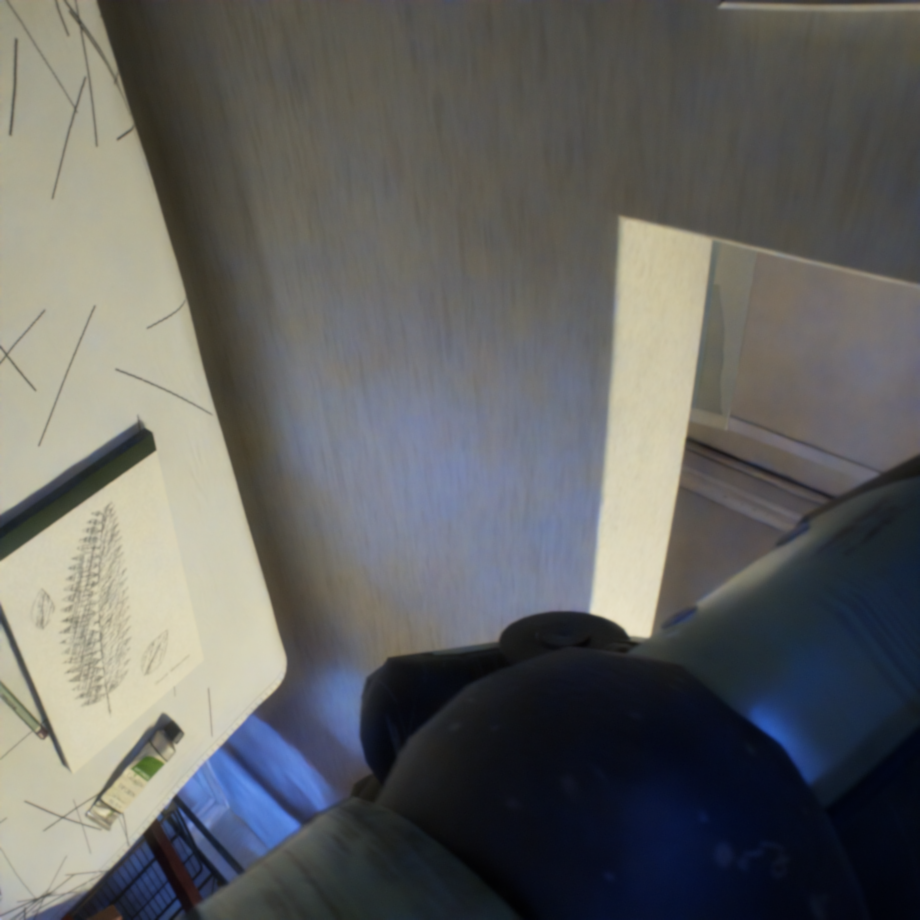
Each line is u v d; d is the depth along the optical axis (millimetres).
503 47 313
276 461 703
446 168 376
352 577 707
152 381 541
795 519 1127
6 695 534
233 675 720
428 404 490
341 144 425
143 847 1898
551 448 422
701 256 409
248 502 802
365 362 520
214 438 601
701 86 256
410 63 357
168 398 555
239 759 1519
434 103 359
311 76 413
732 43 239
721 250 1055
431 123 368
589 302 350
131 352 521
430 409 491
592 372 371
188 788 1978
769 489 1182
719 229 279
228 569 662
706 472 1252
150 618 603
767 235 264
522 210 353
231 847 1853
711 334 1140
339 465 619
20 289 451
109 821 662
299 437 646
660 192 292
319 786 1172
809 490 1153
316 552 739
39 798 599
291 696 1038
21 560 502
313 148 445
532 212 349
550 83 305
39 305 463
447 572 576
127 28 519
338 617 779
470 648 80
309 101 425
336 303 510
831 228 244
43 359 477
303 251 507
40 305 463
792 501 1151
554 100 308
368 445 571
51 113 426
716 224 279
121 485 540
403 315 464
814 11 215
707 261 420
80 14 414
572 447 409
